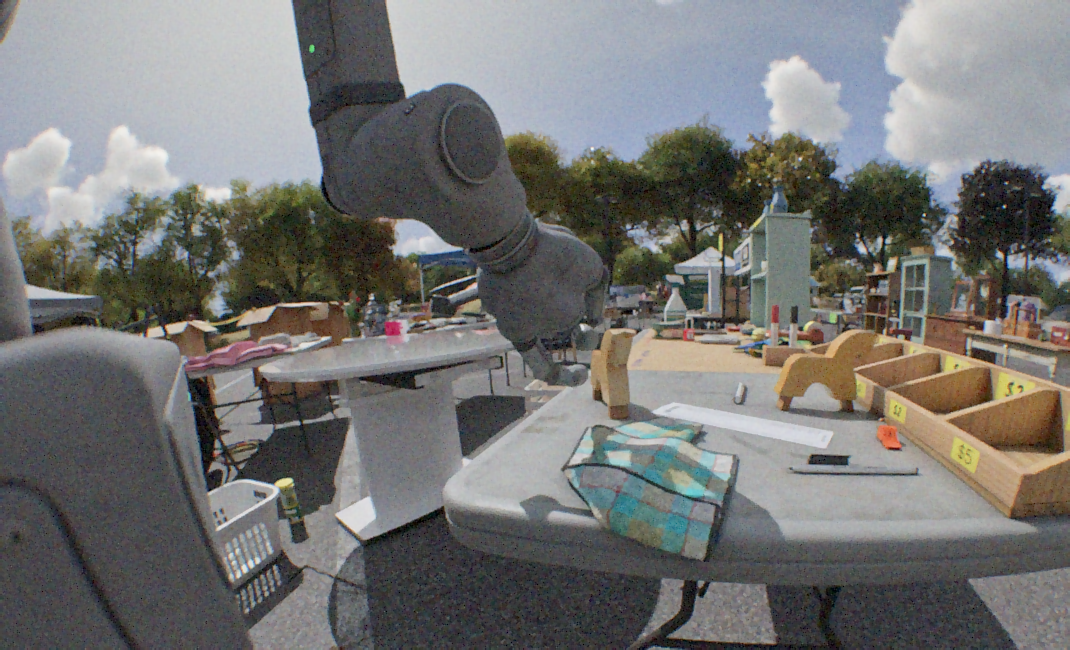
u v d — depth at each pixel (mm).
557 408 585
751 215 30110
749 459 374
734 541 257
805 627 927
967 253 24330
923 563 221
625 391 516
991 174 19070
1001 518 210
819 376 501
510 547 308
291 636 894
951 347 2996
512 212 245
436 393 1759
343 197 225
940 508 243
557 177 30658
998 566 202
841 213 27087
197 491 65
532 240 282
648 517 266
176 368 132
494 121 206
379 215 247
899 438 394
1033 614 686
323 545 1374
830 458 338
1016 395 297
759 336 1308
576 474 318
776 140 25592
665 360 982
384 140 176
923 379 445
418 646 934
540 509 302
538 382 3162
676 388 682
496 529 306
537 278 300
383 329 3036
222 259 24006
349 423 3062
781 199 1359
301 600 1051
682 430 429
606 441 390
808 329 1186
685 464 353
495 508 307
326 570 1222
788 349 853
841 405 524
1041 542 185
